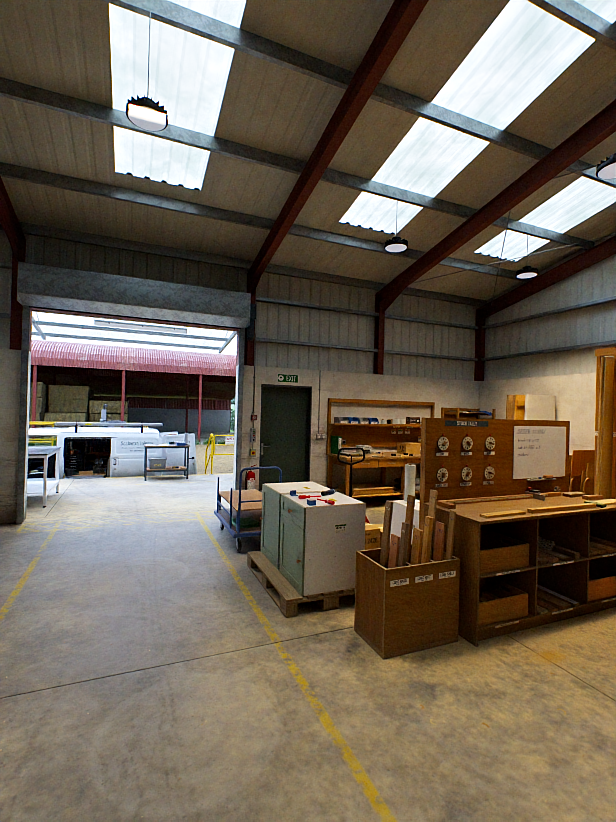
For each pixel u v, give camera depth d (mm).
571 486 6498
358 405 7922
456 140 4799
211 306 6446
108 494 7819
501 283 8395
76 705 2297
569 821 1708
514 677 2643
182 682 2512
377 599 2879
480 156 5046
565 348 7348
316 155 4711
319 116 4393
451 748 2067
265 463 7373
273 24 3496
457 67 3941
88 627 3108
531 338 8146
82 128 4392
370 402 7922
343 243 6488
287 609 3326
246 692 2438
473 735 2155
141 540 5170
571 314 7416
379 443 8049
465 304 9171
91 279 5802
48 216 5743
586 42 3809
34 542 4992
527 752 2054
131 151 4767
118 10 3347
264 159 4793
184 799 1761
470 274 7973
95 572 4139
